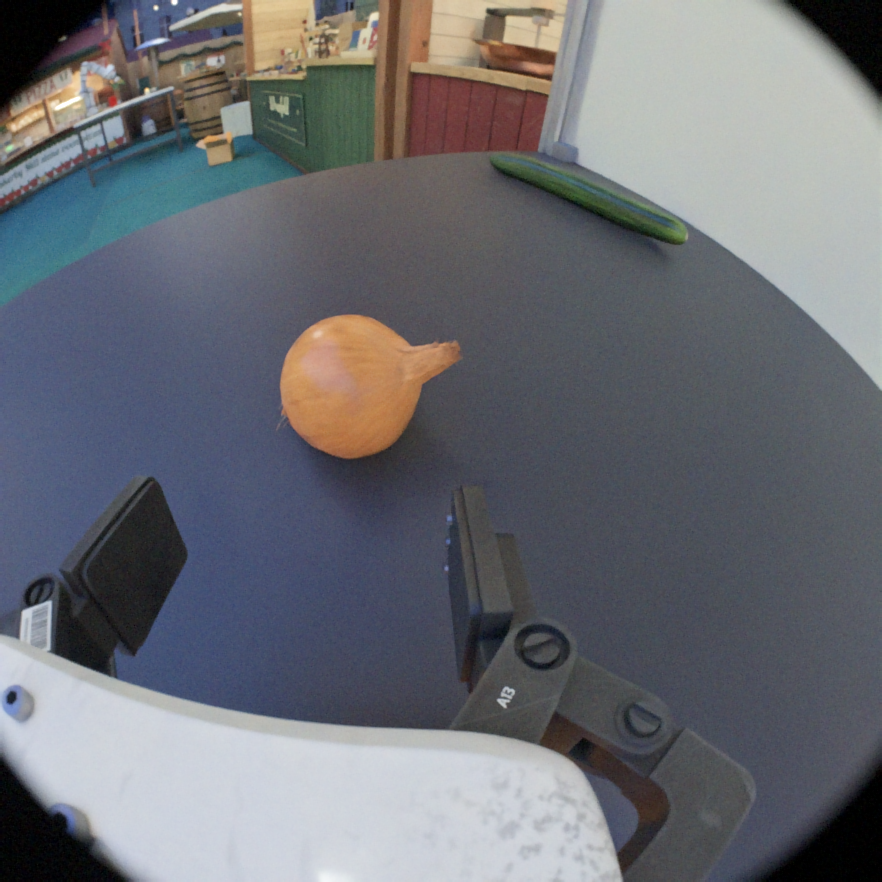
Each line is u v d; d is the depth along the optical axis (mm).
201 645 146
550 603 177
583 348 291
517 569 78
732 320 362
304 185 468
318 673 148
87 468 189
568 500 212
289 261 335
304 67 1887
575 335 300
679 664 157
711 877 77
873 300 322
